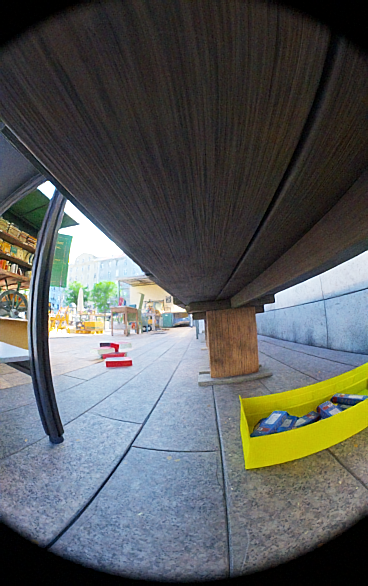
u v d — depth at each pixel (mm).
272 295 743
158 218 141
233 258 250
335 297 763
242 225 157
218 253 228
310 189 96
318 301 952
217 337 751
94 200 106
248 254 236
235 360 715
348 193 81
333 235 116
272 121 51
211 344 748
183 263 260
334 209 106
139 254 214
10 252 2012
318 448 143
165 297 9990
